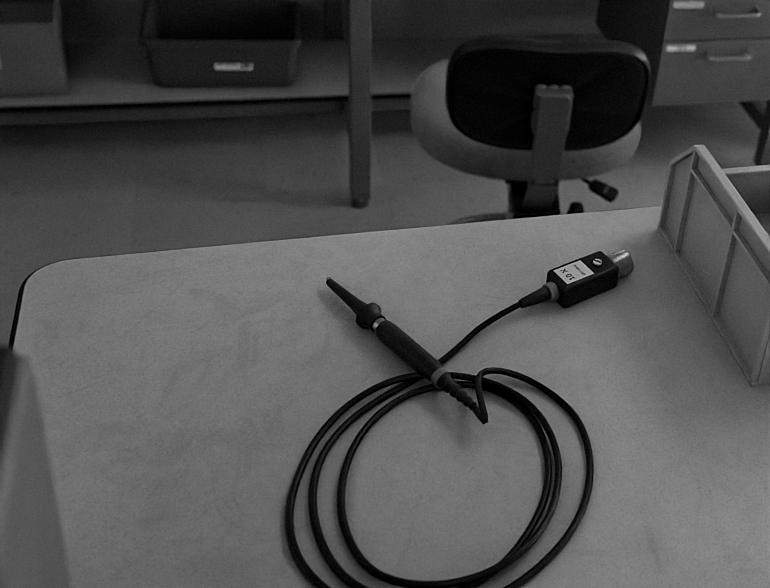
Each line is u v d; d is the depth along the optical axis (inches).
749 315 21.56
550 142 76.37
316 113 129.47
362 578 16.91
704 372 21.65
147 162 116.97
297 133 125.41
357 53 104.92
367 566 16.92
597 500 18.68
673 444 19.96
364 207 115.36
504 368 20.61
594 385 20.91
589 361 21.43
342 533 17.42
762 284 20.92
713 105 145.20
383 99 120.59
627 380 21.15
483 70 73.22
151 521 17.31
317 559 17.09
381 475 18.51
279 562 16.97
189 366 19.97
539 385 20.50
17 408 8.28
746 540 18.47
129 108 111.97
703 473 19.51
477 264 23.42
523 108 75.89
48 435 18.42
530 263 23.70
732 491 19.27
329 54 125.68
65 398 19.07
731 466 19.74
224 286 21.81
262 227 110.59
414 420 19.58
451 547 17.55
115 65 117.08
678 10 113.87
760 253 20.89
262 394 19.64
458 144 80.71
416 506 18.09
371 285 22.40
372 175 120.65
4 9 107.66
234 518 17.51
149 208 110.73
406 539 17.56
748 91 123.20
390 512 17.93
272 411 19.35
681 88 119.79
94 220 108.15
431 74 87.95
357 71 105.98
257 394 19.62
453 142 80.84
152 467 18.12
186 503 17.63
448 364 20.83
